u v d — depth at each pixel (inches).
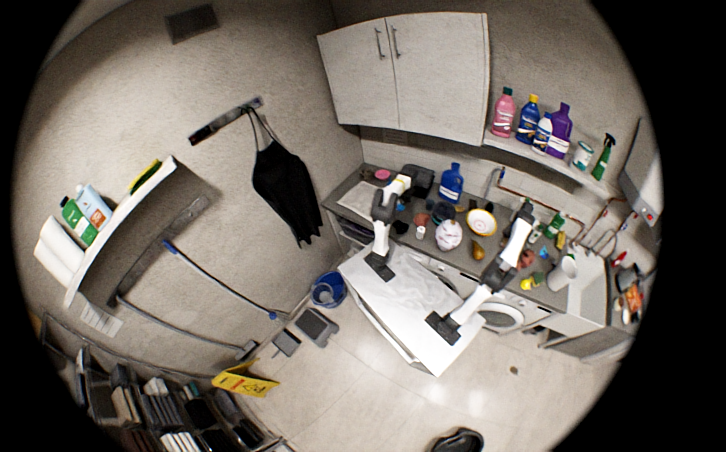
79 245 9.50
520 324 25.83
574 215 20.87
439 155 45.84
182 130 22.71
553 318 17.92
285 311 61.21
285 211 42.87
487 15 14.14
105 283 14.09
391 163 60.06
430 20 17.16
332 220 62.58
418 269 34.60
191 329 32.07
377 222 29.13
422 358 22.10
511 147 23.63
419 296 30.56
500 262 15.34
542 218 30.27
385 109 35.99
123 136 14.51
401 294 31.89
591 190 14.36
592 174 11.64
